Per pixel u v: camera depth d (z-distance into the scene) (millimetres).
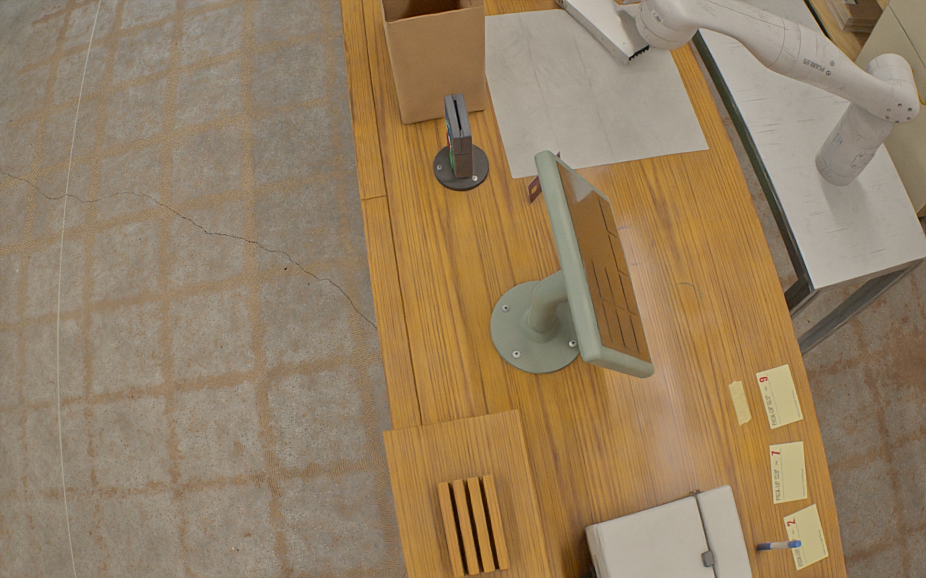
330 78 2424
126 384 2048
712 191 1209
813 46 942
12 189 2323
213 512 1911
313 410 2017
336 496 1929
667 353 1110
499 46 1326
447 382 1102
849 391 1991
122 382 2051
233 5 2582
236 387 2043
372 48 1332
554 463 1054
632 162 1231
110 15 2617
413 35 1044
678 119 1262
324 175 2284
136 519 1898
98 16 2623
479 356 1115
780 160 1278
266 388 2041
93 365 2071
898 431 1935
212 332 2105
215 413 2016
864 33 2359
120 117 2409
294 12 2548
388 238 1188
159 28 2563
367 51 1331
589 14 1315
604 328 839
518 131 1255
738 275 1153
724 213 1194
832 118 1315
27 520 1881
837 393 1991
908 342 2038
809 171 1270
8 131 2428
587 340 813
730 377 1093
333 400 2027
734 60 1364
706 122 1260
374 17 1362
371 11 1369
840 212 1238
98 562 1843
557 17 1350
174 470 1954
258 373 2058
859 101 995
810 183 1260
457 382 1102
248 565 1856
